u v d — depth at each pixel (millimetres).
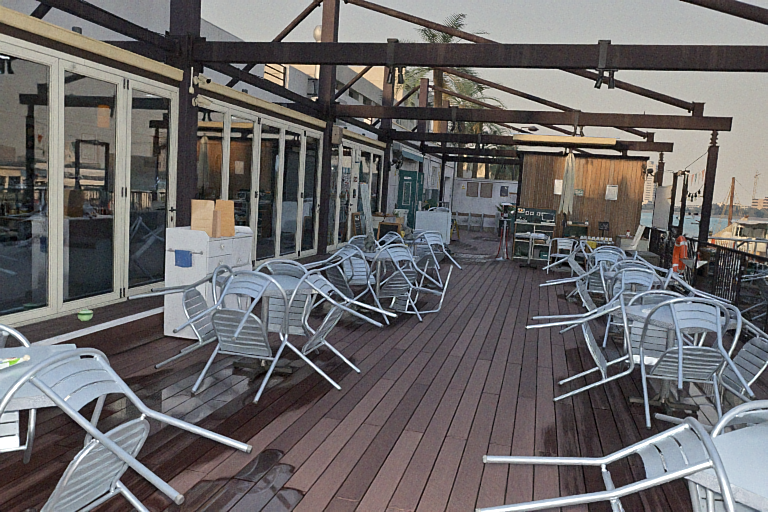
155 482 1991
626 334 4535
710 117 9622
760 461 2029
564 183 13495
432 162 22056
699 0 5462
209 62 6699
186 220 6873
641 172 14056
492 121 10427
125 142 5919
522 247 15546
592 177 15017
